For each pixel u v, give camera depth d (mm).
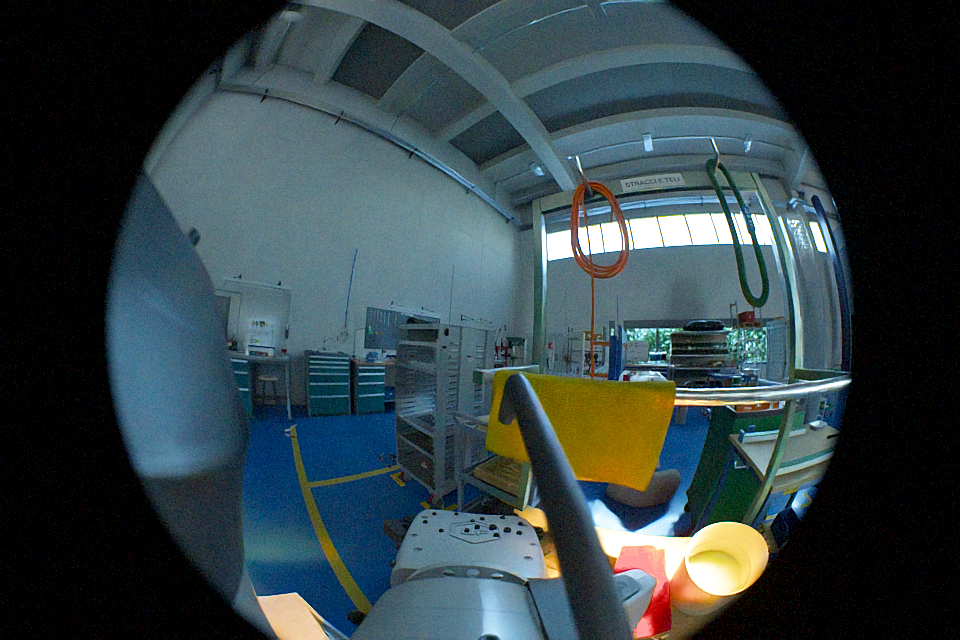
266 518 529
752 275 2702
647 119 2723
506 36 1636
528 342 7953
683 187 325
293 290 2787
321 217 3049
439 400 1348
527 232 8392
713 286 3789
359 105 2990
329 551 568
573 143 4576
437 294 5304
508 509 185
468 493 1514
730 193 2822
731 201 2821
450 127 4460
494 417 361
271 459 1169
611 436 235
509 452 334
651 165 4368
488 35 1638
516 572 61
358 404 3007
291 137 2071
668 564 150
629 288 5706
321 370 2661
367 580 468
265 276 2357
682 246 4471
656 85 1652
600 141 4506
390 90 2886
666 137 2889
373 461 1806
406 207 4519
